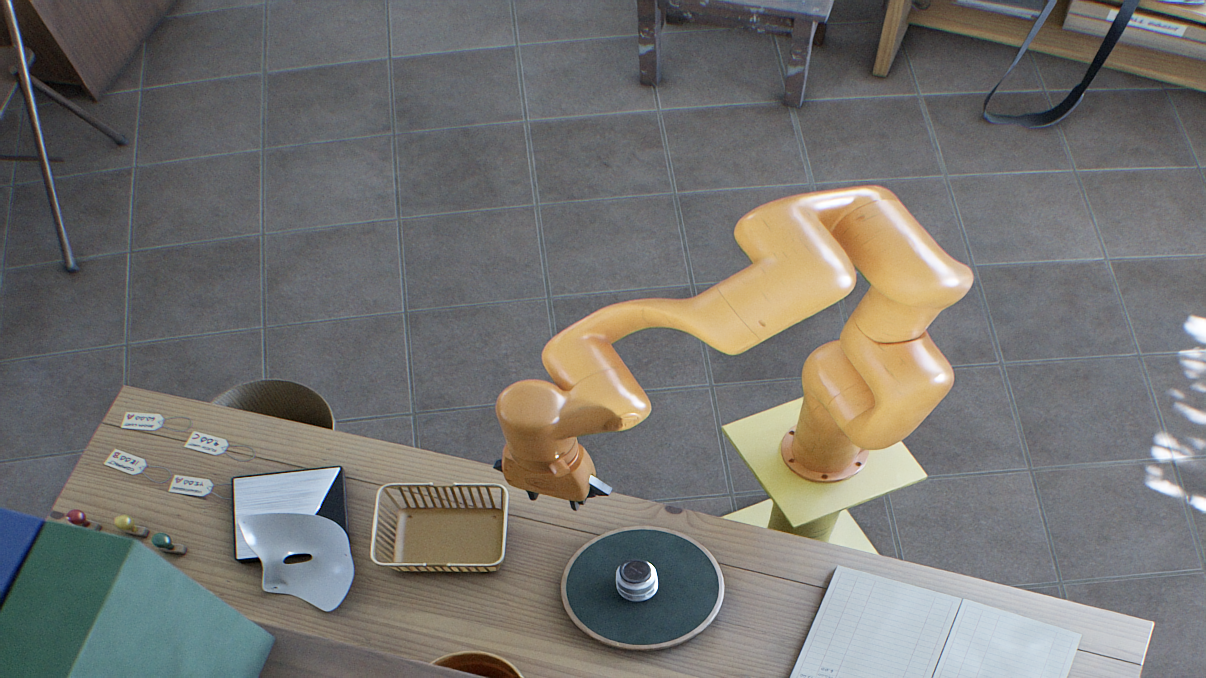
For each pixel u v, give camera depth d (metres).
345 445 1.757
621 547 1.690
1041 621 1.696
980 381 2.650
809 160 2.803
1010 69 2.653
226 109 2.842
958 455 2.603
